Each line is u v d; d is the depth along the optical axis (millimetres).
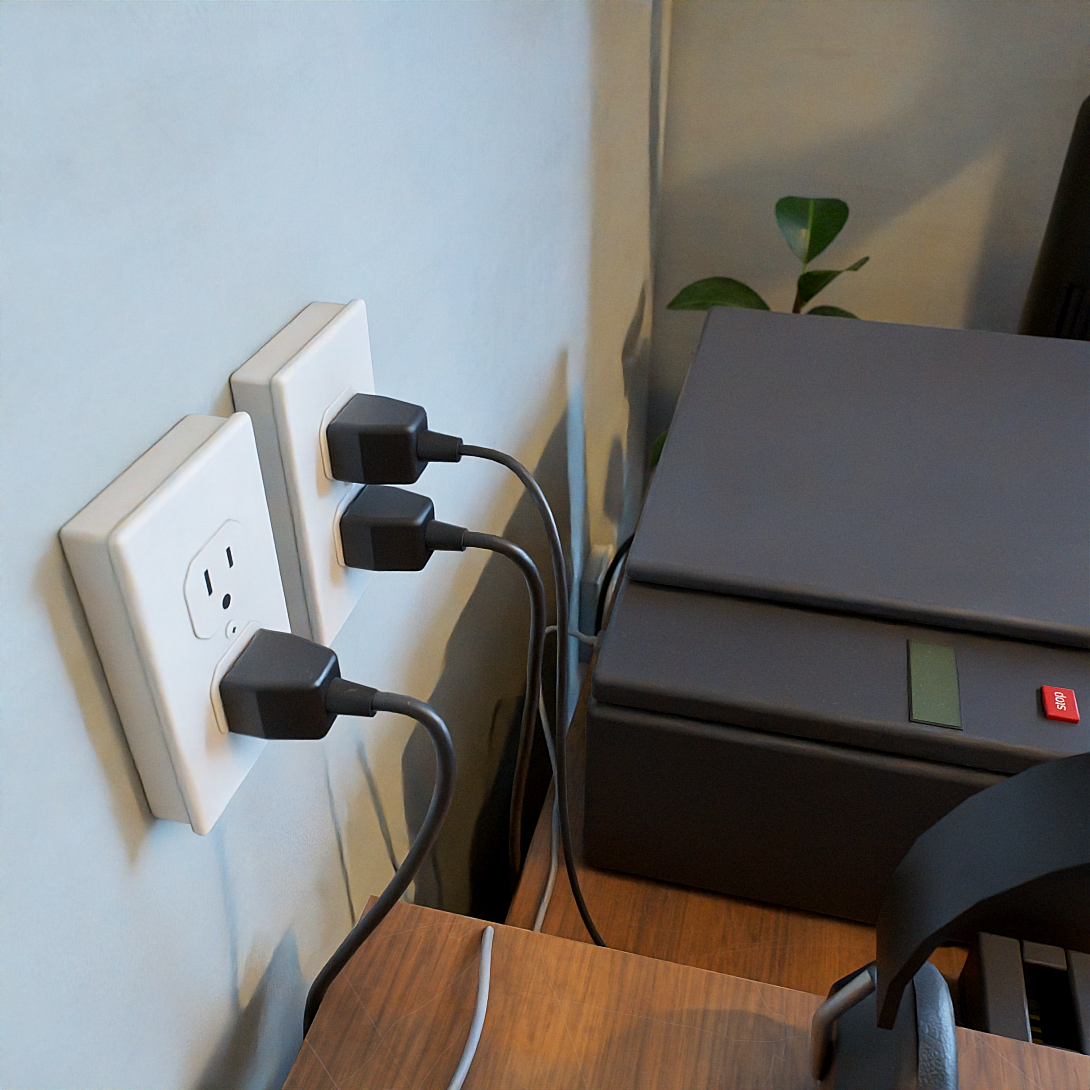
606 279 963
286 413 339
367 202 426
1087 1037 459
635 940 545
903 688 490
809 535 565
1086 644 505
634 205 1054
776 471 619
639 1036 379
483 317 605
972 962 500
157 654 285
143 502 275
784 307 1257
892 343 763
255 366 344
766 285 1248
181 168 299
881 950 289
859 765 484
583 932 549
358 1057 372
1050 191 1114
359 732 503
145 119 280
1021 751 460
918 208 1157
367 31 404
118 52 266
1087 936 510
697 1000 390
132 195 279
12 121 234
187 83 296
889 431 658
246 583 325
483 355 616
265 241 351
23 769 269
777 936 547
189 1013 376
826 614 534
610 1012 386
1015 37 1044
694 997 391
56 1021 298
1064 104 1066
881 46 1077
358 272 427
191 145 302
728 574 538
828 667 502
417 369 510
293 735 325
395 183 451
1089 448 640
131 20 269
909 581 532
